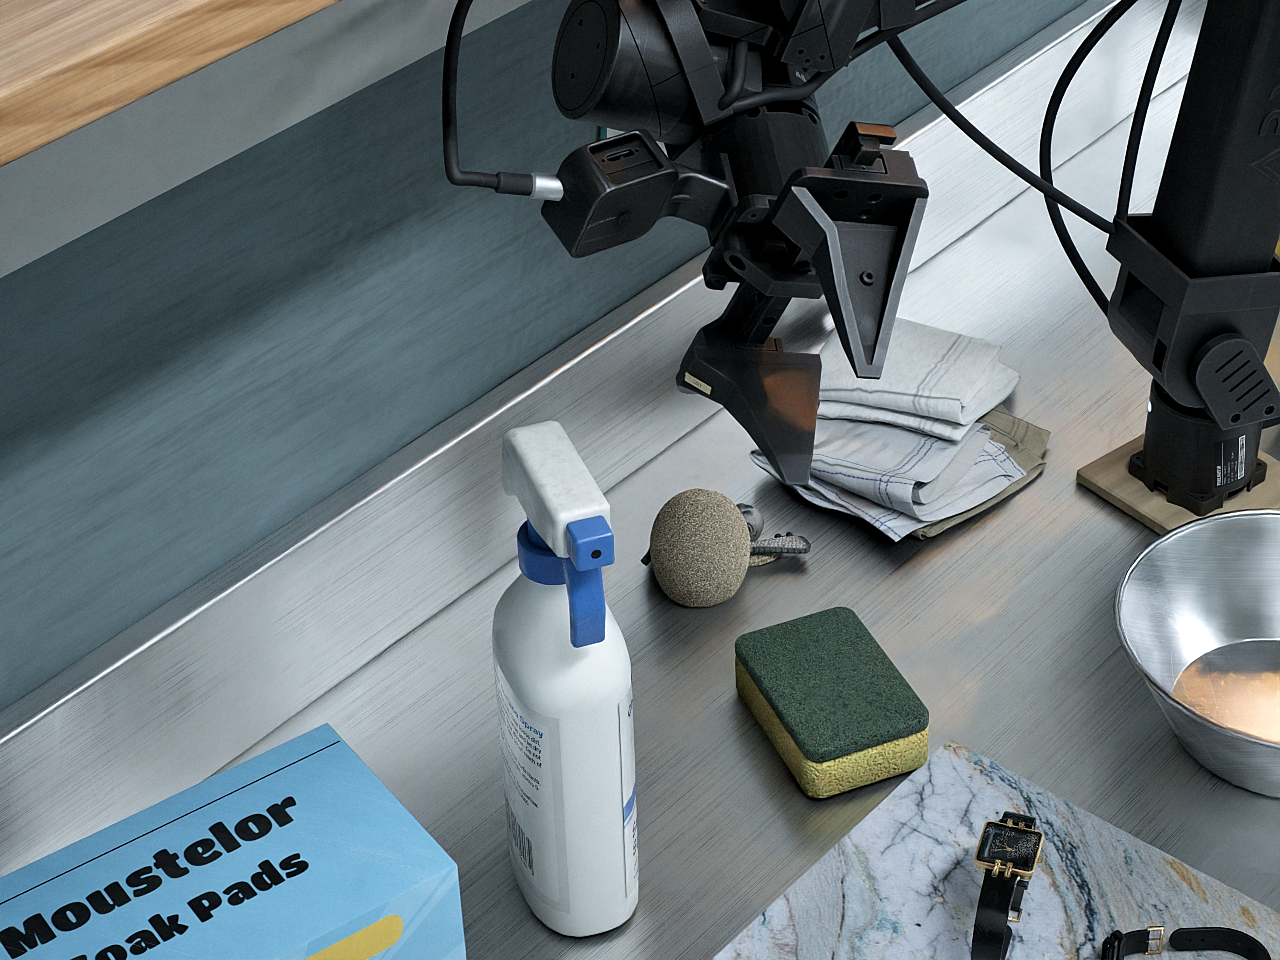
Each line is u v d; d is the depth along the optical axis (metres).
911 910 1.093
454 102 1.015
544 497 0.945
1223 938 1.064
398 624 1.245
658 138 1.070
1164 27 1.190
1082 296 1.495
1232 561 1.223
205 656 1.137
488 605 1.274
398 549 1.220
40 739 1.072
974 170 1.530
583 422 1.303
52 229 0.990
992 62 1.536
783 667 1.180
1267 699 1.196
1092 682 1.215
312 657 1.200
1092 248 1.538
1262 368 1.243
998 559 1.294
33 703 1.073
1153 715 1.195
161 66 0.679
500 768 1.176
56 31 0.666
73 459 1.049
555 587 0.996
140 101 1.000
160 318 1.057
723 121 1.059
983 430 1.367
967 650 1.237
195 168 1.038
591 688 0.999
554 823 1.042
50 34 0.665
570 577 0.955
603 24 1.036
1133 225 1.259
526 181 1.011
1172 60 1.689
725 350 1.067
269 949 0.889
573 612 0.961
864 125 0.978
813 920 1.090
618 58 1.024
